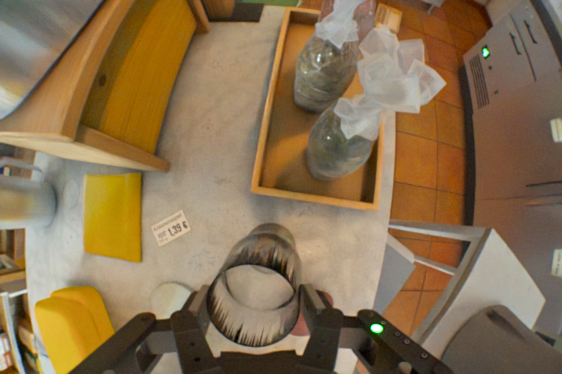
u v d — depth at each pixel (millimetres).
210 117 314
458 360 228
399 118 1180
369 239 291
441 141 1159
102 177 307
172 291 275
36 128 111
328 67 192
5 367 558
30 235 309
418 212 1127
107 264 298
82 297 257
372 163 278
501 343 188
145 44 200
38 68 101
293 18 306
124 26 158
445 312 273
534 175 580
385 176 298
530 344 150
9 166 1031
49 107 111
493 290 268
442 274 1085
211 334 284
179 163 309
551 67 423
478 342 220
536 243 530
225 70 321
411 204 1133
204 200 303
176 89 321
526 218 607
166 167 299
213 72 321
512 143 716
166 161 298
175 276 294
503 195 767
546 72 458
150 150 268
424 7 1267
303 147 297
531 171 598
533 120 574
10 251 909
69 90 112
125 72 185
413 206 1131
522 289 262
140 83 215
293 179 293
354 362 273
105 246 295
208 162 307
